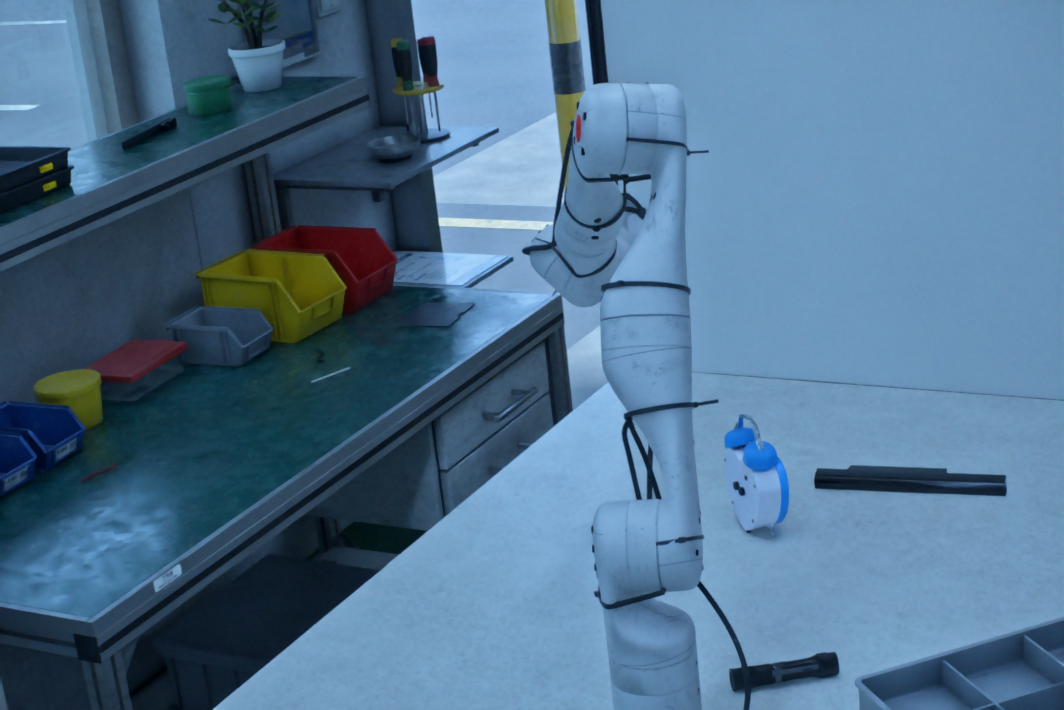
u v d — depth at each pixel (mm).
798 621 2366
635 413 1898
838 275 3049
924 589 2409
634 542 1877
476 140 4068
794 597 2428
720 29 2997
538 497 2812
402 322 3580
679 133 1919
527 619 2451
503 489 2853
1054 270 2878
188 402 3299
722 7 2983
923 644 2277
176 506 2868
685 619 1945
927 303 2994
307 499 2948
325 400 3234
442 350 3412
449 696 2285
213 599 3544
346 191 4206
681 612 1958
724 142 3062
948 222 2931
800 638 2325
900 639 2295
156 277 3655
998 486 2638
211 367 3462
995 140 2852
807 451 2864
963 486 2655
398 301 3715
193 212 3741
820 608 2392
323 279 3635
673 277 1907
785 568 2507
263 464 2990
